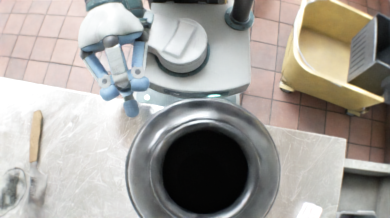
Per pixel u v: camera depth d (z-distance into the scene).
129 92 0.477
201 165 0.564
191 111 0.310
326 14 1.334
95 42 0.412
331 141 0.587
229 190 0.546
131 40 0.451
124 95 0.484
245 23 0.849
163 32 0.768
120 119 0.598
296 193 0.565
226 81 0.821
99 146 0.586
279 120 1.524
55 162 0.578
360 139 1.498
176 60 0.755
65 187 0.567
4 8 1.699
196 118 0.303
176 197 0.545
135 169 0.302
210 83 0.820
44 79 1.581
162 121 0.310
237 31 0.855
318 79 1.211
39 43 1.629
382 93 1.220
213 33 0.854
